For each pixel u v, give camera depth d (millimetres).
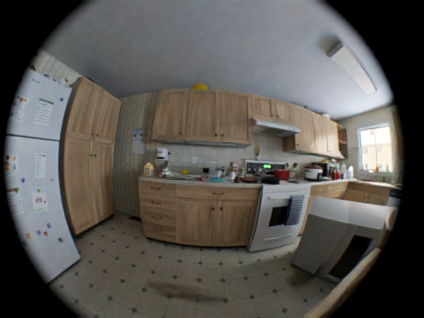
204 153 1722
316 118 1357
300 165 1682
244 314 309
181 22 527
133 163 1754
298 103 1587
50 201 327
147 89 1662
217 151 1717
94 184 1123
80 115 799
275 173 1478
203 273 788
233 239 1130
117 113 1491
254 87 1504
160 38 689
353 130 1102
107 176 1409
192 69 1243
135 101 1750
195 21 525
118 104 1470
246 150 1707
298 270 589
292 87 1225
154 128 1420
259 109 1394
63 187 644
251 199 1116
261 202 1036
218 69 1220
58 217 371
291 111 1372
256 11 337
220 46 829
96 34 340
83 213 861
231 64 1096
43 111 228
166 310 341
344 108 1014
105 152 1352
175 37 704
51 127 340
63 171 642
